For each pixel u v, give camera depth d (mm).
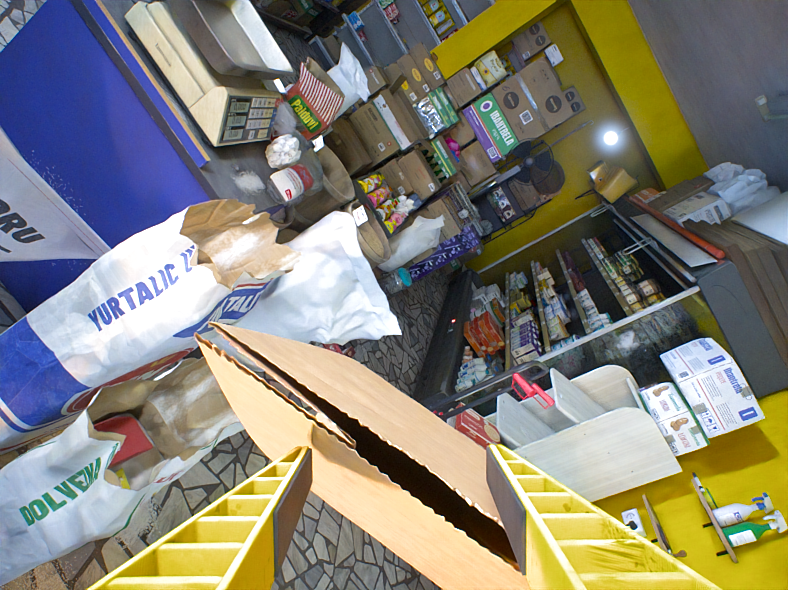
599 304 4893
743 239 2775
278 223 1983
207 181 1307
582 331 4598
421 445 189
